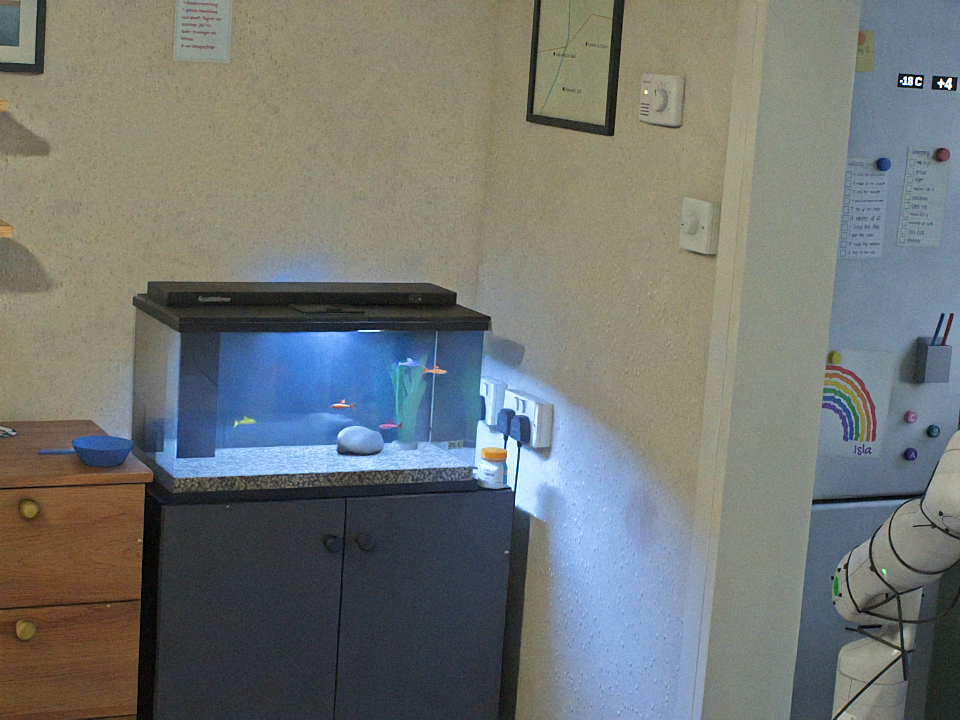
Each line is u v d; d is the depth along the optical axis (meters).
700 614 3.297
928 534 2.193
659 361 3.439
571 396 3.732
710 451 3.264
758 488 3.261
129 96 3.709
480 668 3.832
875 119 3.657
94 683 3.432
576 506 3.719
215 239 3.834
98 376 3.783
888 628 2.544
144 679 3.616
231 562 3.565
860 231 3.689
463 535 3.761
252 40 3.792
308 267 3.929
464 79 3.999
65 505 3.350
